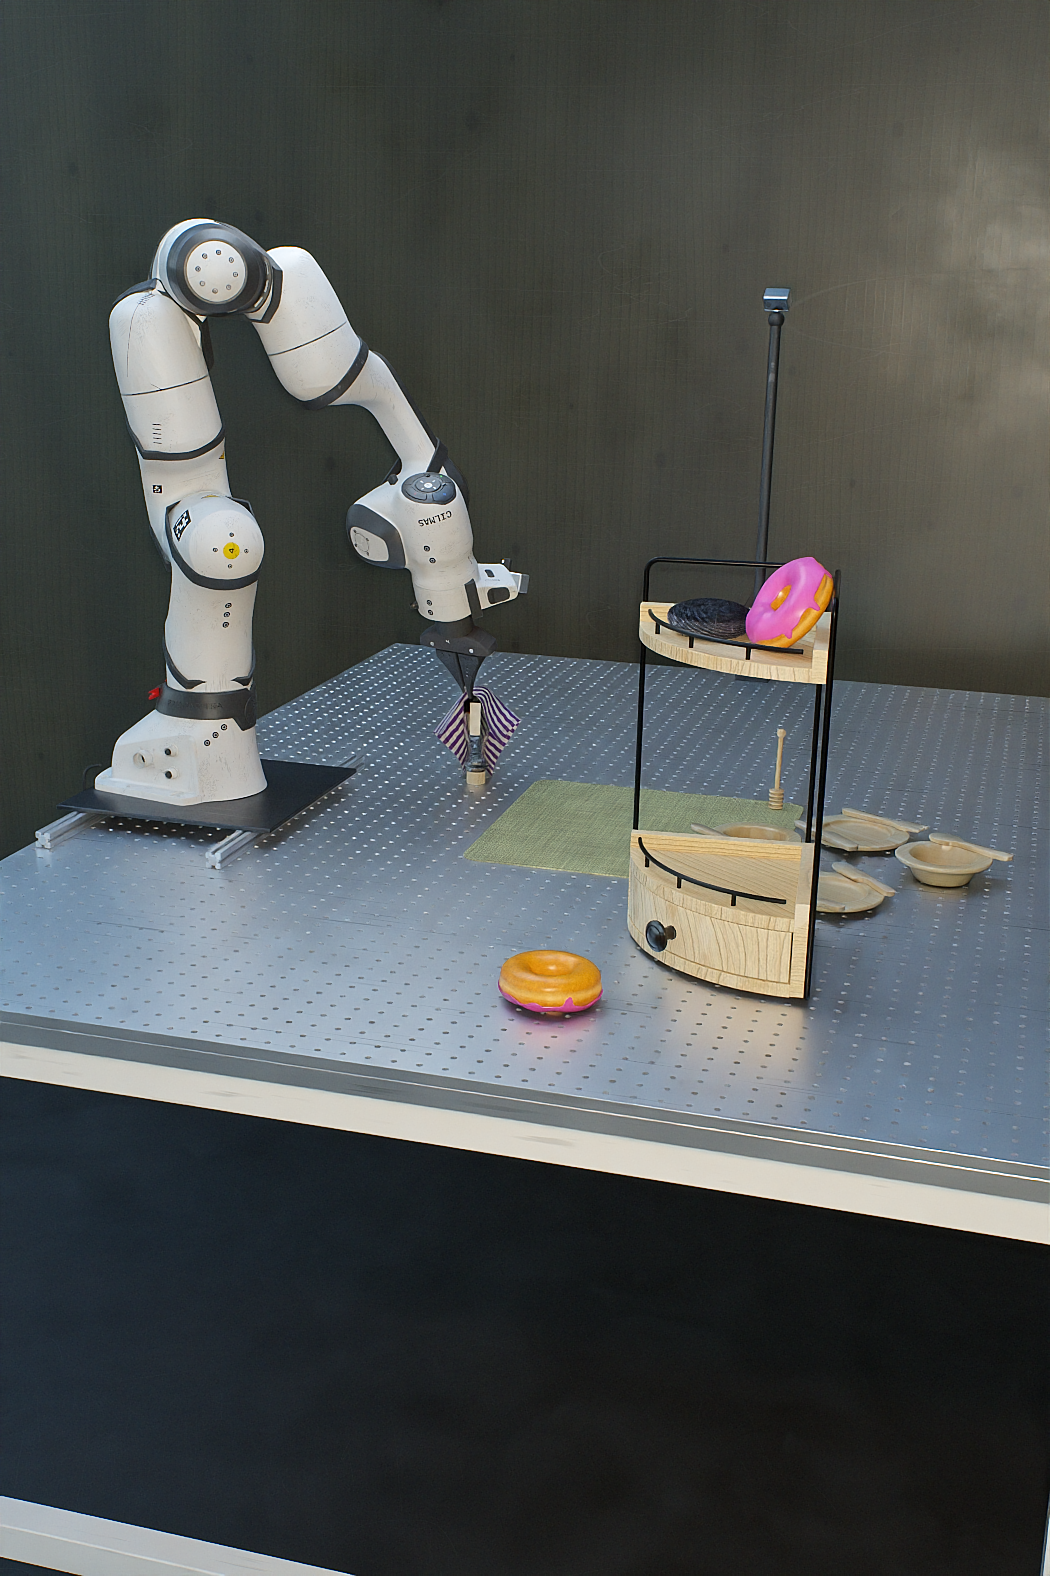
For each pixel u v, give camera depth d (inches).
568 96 130.10
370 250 137.10
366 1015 68.88
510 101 131.32
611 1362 103.59
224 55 136.28
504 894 82.31
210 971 72.74
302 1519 90.31
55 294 145.22
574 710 116.19
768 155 127.37
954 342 127.21
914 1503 92.60
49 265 144.70
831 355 129.75
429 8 131.19
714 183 128.88
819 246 128.02
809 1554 88.77
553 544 139.20
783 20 124.81
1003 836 92.50
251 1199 120.36
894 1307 109.78
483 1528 89.96
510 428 137.72
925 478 130.20
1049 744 110.63
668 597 137.78
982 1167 59.23
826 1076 64.67
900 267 126.90
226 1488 92.42
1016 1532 90.73
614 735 110.31
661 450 134.95
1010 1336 107.17
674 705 118.12
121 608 151.08
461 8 130.57
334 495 143.14
